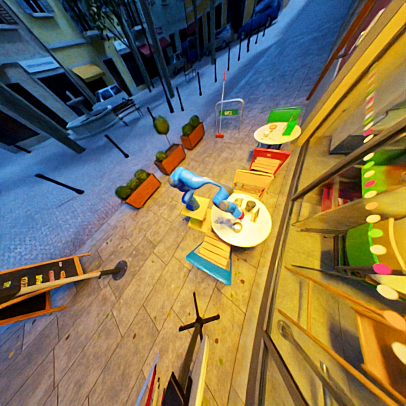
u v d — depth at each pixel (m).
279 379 0.918
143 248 1.818
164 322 1.246
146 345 1.192
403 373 0.605
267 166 1.547
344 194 1.132
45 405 1.213
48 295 1.604
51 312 1.652
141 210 2.336
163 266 1.573
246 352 1.006
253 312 1.111
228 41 14.331
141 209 2.353
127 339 1.260
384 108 1.342
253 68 6.179
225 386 0.957
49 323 1.582
